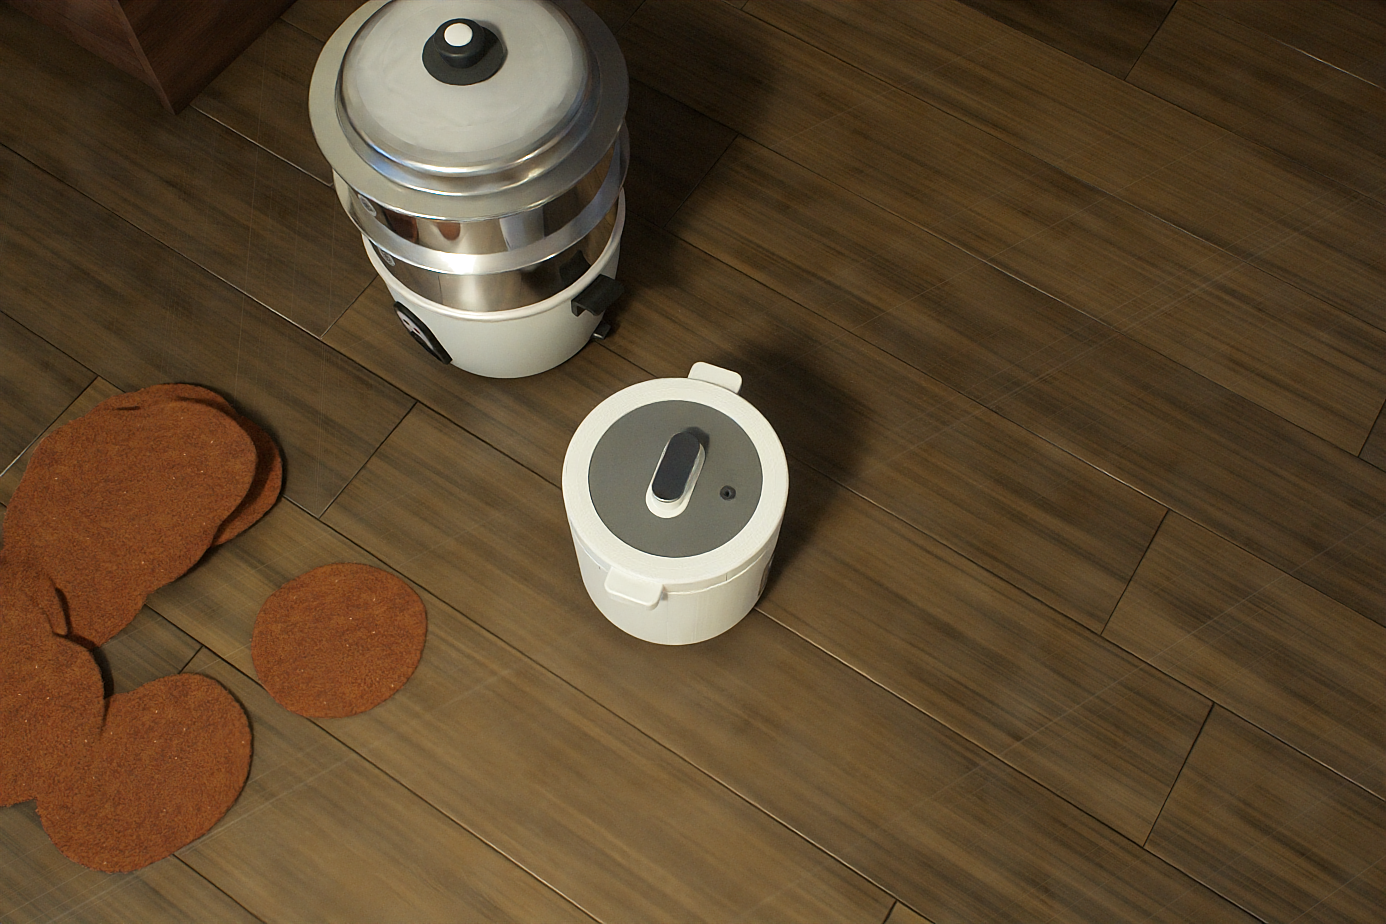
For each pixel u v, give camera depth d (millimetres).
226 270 1382
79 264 1383
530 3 1088
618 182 1138
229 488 1227
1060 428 1315
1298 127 1481
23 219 1406
